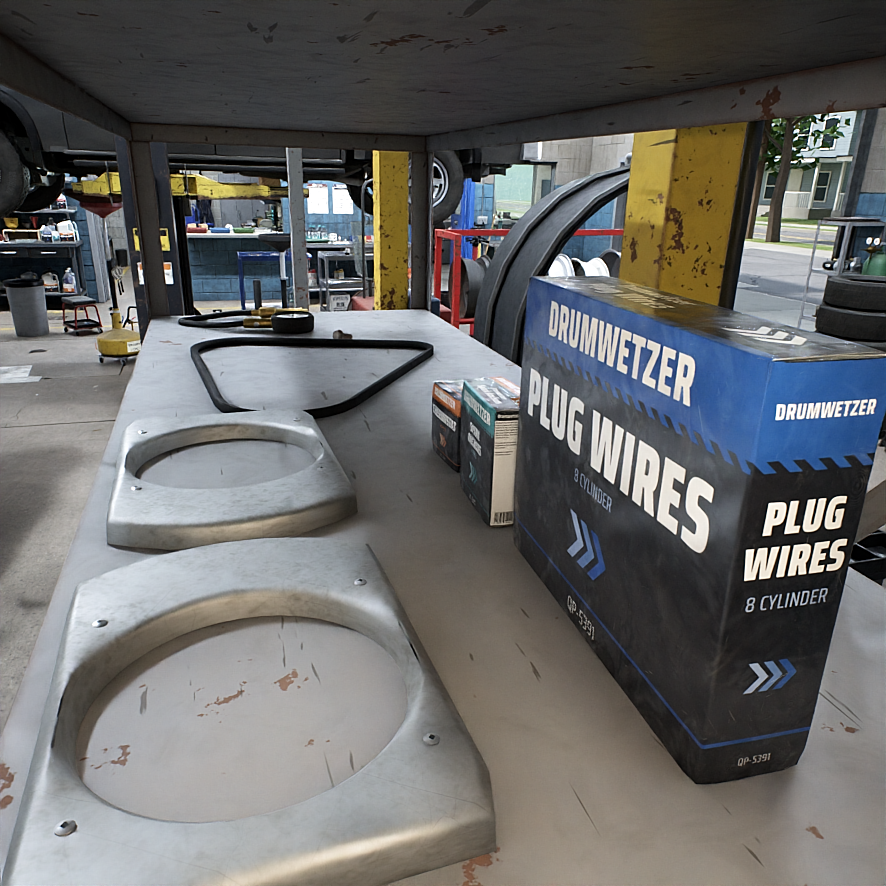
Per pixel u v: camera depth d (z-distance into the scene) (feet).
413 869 0.948
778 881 0.959
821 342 0.979
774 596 1.000
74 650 1.278
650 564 1.169
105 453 2.339
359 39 1.449
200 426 2.452
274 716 1.221
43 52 1.751
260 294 13.079
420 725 1.124
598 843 1.003
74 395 20.545
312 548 1.641
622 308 1.210
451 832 0.955
